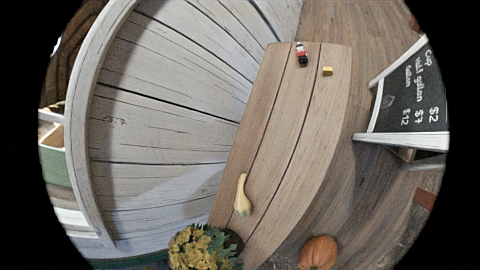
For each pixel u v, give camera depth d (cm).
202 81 36.8
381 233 25.6
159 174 33.5
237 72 48.1
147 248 30.0
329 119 30.6
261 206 38.4
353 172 52.6
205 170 49.4
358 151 52.7
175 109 32.9
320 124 32.1
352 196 49.1
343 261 33.8
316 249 39.1
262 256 32.7
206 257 22.5
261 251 33.6
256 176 41.7
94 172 15.9
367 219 37.5
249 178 43.2
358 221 41.1
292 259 57.0
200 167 46.8
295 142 35.9
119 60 16.4
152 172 31.3
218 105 44.9
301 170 33.3
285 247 63.9
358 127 54.5
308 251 41.0
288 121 38.2
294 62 39.2
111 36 10.7
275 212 35.0
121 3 7.8
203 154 46.3
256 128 44.8
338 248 41.5
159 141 31.5
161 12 18.3
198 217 54.0
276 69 43.3
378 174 41.5
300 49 34.4
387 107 29.2
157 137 30.7
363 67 52.5
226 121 50.6
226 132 52.5
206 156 47.7
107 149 19.2
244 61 47.3
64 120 7.8
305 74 36.4
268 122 43.4
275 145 39.6
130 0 8.9
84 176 11.5
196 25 27.4
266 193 38.3
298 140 37.2
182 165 40.1
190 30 26.9
